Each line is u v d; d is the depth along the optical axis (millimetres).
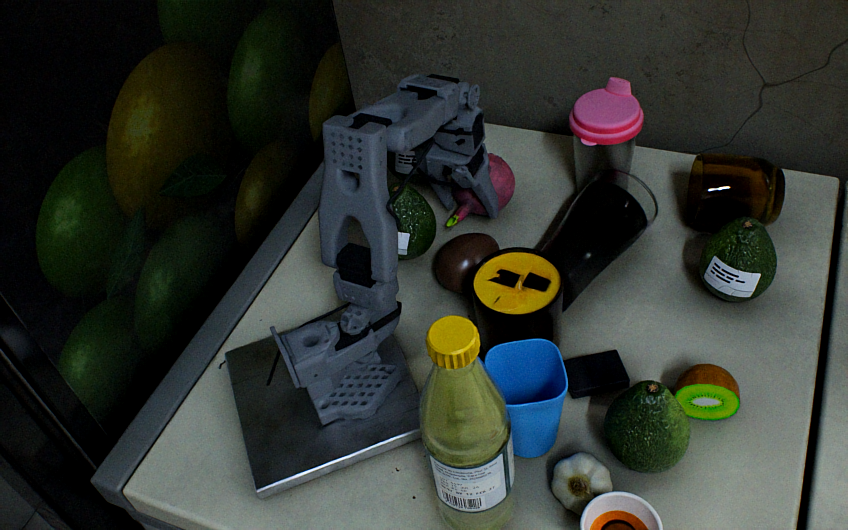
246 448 744
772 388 739
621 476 698
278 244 943
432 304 855
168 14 749
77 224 699
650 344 787
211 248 885
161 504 734
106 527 824
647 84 1020
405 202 839
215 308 887
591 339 799
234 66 856
